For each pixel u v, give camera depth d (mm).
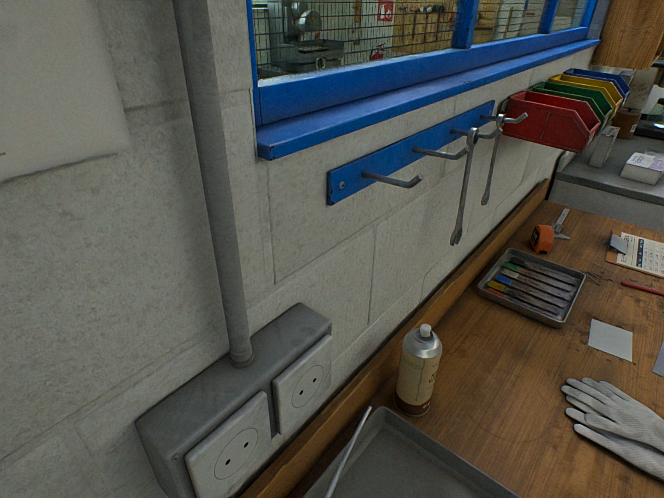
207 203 293
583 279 1006
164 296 317
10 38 182
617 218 1498
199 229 321
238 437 357
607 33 1316
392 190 560
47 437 283
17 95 191
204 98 251
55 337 260
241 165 332
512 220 1149
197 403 348
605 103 901
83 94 212
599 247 1186
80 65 206
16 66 187
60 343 264
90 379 291
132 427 339
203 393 357
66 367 274
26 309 241
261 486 514
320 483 573
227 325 358
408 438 654
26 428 266
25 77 191
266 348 404
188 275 329
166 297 319
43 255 238
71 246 248
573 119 738
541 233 1128
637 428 652
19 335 243
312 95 417
